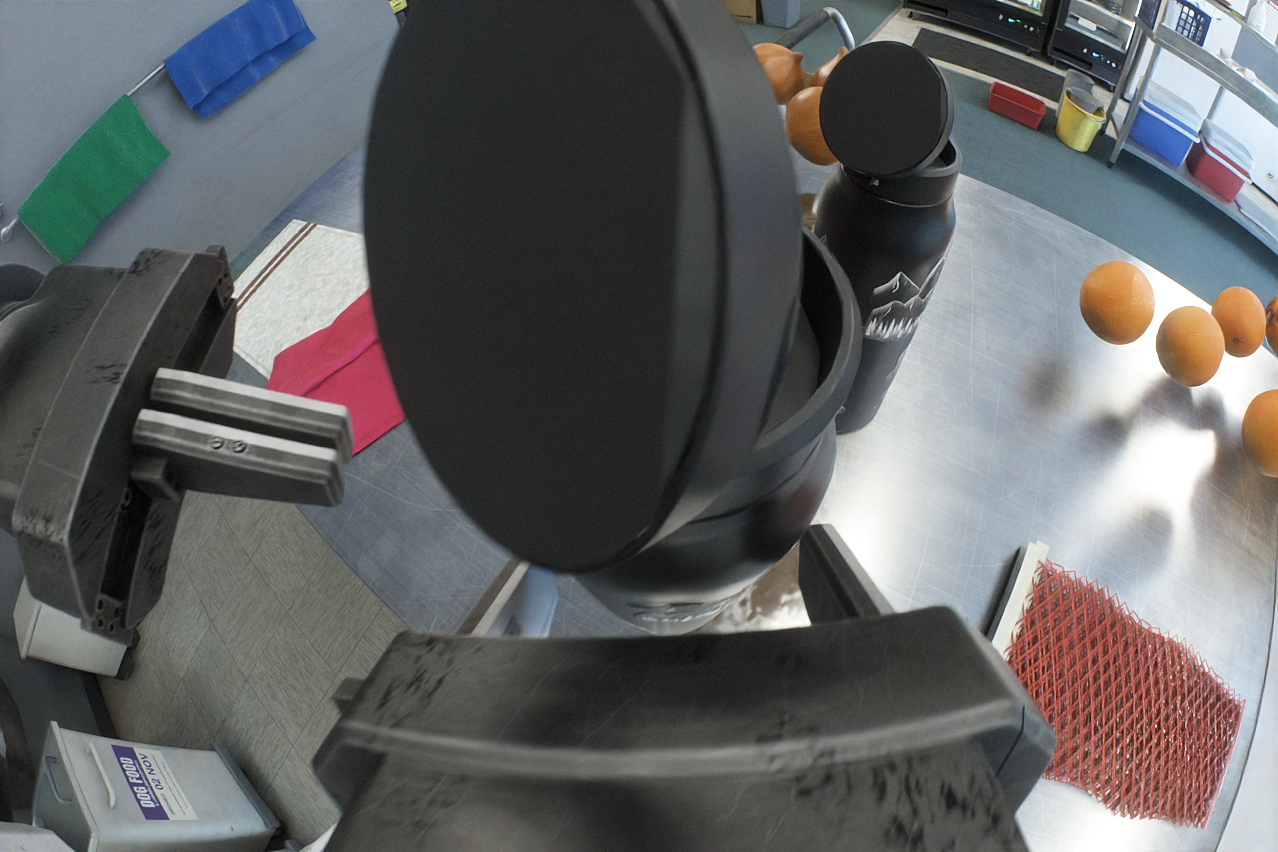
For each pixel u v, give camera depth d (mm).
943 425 369
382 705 57
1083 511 312
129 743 634
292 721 1099
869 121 177
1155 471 310
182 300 103
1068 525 309
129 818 444
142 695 1137
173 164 1094
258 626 1259
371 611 1255
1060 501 320
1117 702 234
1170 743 196
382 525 393
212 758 875
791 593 326
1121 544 291
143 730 1062
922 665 56
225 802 763
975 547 318
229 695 1142
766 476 65
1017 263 443
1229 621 225
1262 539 243
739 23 3042
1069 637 261
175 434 91
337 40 1389
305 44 1246
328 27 1322
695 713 55
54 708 792
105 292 86
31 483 56
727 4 2961
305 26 1202
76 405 70
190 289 106
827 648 63
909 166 171
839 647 63
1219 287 1378
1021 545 311
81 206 803
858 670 58
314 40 1309
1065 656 251
